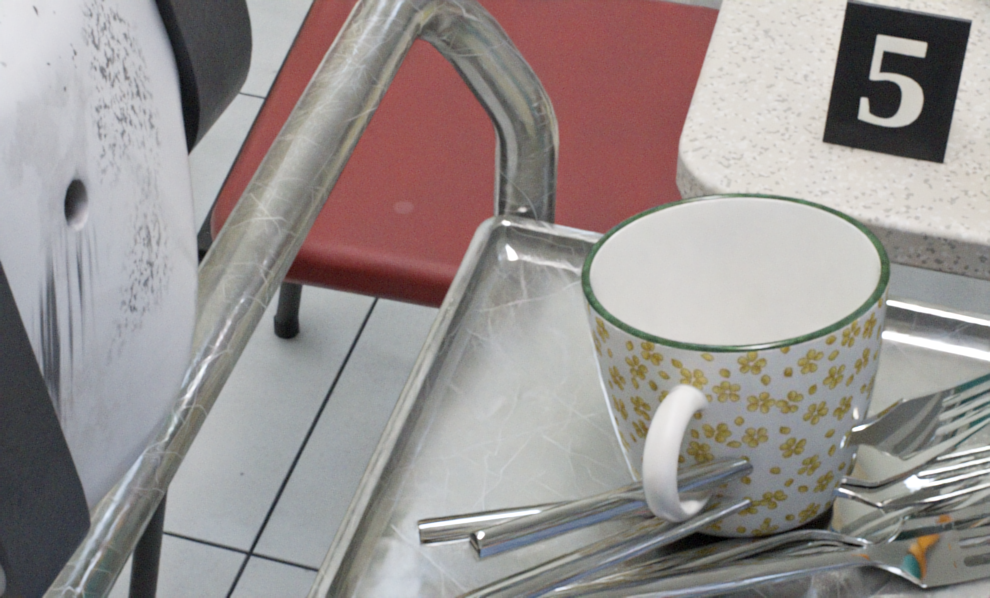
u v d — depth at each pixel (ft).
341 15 5.322
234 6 1.186
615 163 4.923
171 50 1.153
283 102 5.058
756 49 3.675
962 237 3.340
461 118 5.031
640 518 2.466
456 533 2.355
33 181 0.956
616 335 2.267
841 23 3.738
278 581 5.952
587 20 5.334
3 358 0.945
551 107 2.732
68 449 1.008
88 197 1.005
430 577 2.394
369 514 2.437
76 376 1.015
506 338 2.680
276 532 6.082
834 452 2.330
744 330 2.540
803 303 2.496
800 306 2.500
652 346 2.232
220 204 4.796
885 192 3.402
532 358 2.655
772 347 2.199
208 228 4.953
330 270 4.693
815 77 3.620
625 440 2.380
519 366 2.644
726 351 2.201
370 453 6.316
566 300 2.734
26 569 0.996
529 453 2.537
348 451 6.319
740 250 2.501
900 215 3.361
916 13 3.365
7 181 0.936
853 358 2.260
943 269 3.387
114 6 1.069
